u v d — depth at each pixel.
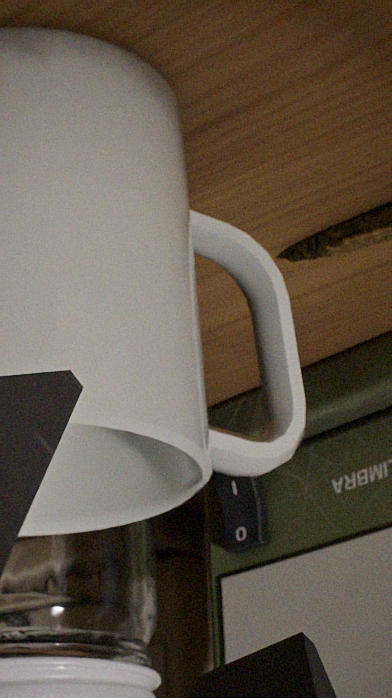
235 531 0.509
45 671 0.396
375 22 0.304
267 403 0.342
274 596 0.493
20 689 0.394
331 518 0.482
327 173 0.367
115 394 0.273
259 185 0.373
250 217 0.389
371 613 0.458
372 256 0.413
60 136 0.290
